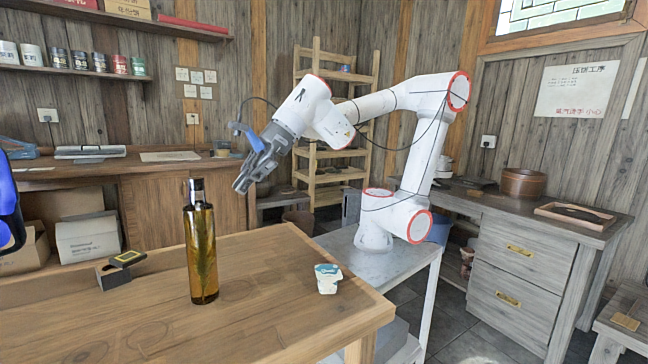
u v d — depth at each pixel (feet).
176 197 5.962
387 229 2.960
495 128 6.341
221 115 7.907
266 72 8.379
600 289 4.834
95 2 5.414
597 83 4.846
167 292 2.066
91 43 6.044
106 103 6.365
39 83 5.744
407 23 8.100
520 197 5.235
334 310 1.955
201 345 1.617
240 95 8.074
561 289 4.016
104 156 5.949
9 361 1.467
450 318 5.272
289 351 1.607
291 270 2.423
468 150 6.869
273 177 9.301
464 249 5.724
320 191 9.941
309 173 8.464
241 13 7.583
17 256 5.123
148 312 1.858
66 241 5.475
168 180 5.797
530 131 5.769
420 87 2.744
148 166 5.440
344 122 2.199
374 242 3.168
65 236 5.459
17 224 3.909
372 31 9.326
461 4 6.713
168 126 7.232
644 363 4.464
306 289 2.172
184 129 7.463
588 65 4.920
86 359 1.496
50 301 1.915
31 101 5.740
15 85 5.565
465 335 4.870
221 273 2.331
